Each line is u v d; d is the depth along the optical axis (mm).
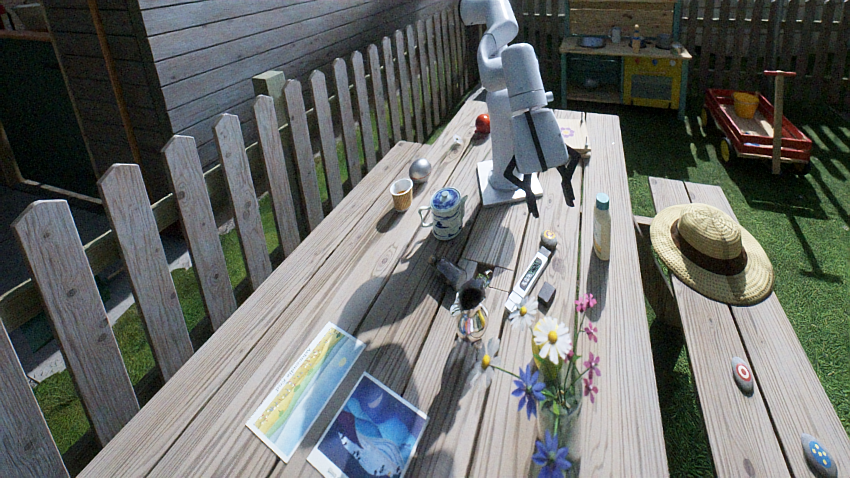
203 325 1012
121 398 818
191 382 758
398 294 682
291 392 536
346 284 706
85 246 784
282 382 549
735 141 1944
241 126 1781
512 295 662
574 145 1094
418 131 2207
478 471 450
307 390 538
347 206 1258
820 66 2543
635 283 687
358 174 1642
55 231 713
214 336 847
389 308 657
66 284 729
